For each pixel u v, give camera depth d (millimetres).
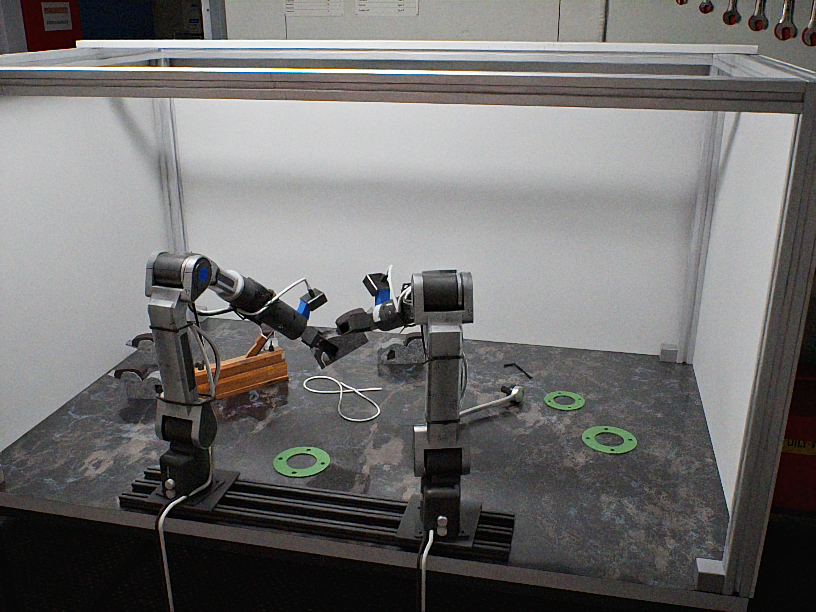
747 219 1476
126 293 2058
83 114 1825
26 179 1654
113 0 4123
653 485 1523
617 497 1486
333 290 2230
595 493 1499
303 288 2248
